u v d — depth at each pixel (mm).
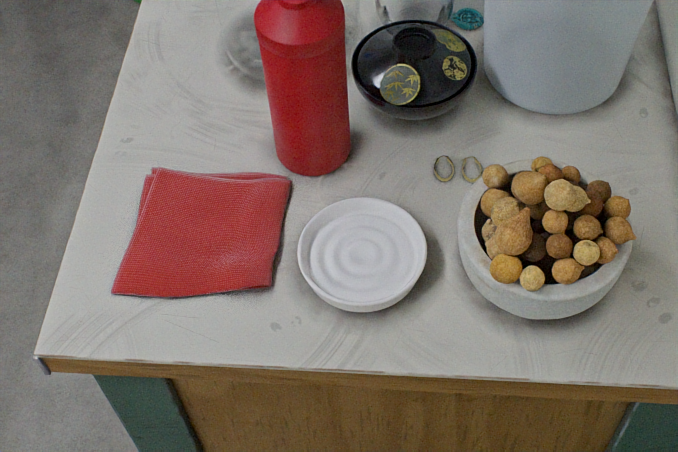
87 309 835
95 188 919
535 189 730
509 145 930
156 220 882
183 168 930
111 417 1736
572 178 789
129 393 898
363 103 973
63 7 2445
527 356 788
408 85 894
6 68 2315
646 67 987
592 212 751
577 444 943
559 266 732
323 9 772
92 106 2223
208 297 837
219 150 942
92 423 1731
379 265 834
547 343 795
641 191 888
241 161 932
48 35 2382
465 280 837
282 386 881
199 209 890
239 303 832
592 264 750
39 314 1879
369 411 914
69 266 864
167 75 1010
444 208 886
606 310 812
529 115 953
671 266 836
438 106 891
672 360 781
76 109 2220
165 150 945
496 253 750
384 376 796
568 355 787
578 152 921
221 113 973
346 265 835
